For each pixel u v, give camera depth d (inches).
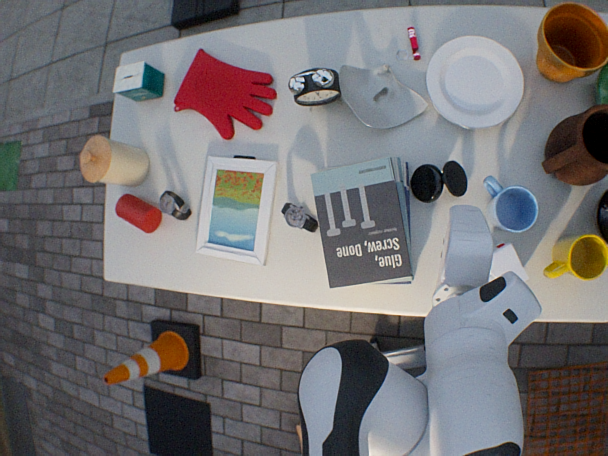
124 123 36.80
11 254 85.47
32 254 82.17
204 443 66.89
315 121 30.89
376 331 58.25
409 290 28.65
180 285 34.39
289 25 31.69
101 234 74.43
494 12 26.77
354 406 11.11
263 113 31.50
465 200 27.56
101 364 74.77
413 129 28.68
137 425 72.02
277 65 31.93
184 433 68.25
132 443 72.65
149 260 35.48
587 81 24.74
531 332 51.59
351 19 30.11
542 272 25.84
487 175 27.10
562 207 25.45
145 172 35.20
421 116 28.51
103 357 74.52
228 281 32.94
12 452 88.41
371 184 26.73
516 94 25.49
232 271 32.83
